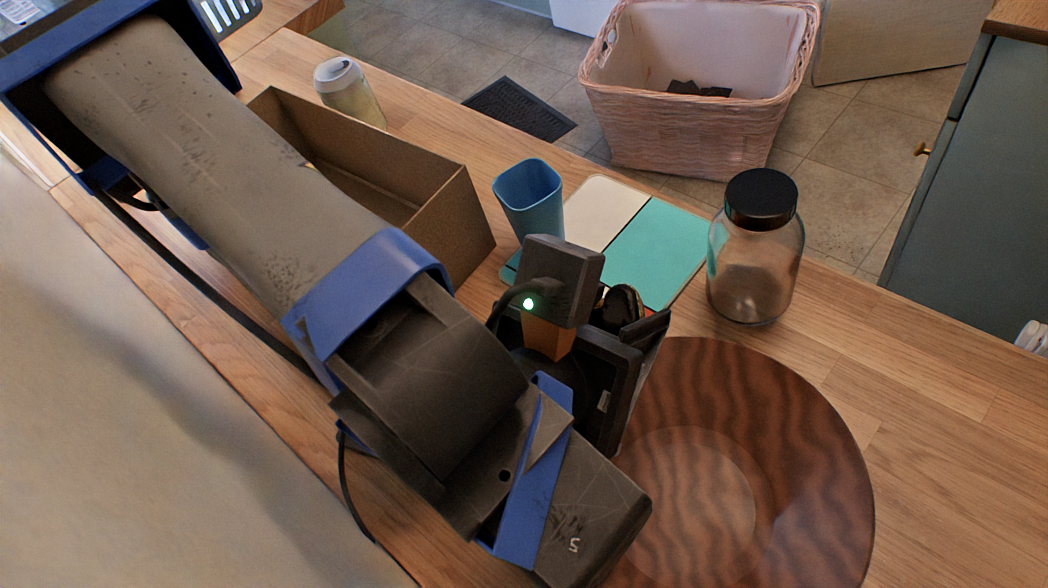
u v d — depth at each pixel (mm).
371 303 230
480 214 681
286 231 245
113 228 900
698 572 483
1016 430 505
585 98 2284
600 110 1820
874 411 536
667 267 662
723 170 1866
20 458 159
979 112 988
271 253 241
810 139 1947
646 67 2078
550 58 2469
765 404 511
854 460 451
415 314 238
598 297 468
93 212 933
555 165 790
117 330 430
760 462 514
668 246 678
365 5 3021
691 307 631
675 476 528
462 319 231
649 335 417
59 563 133
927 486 494
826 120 1979
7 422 171
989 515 475
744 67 1943
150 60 269
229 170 254
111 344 372
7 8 1467
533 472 264
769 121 1629
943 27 1886
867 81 2041
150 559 168
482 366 229
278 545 285
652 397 545
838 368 564
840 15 1860
